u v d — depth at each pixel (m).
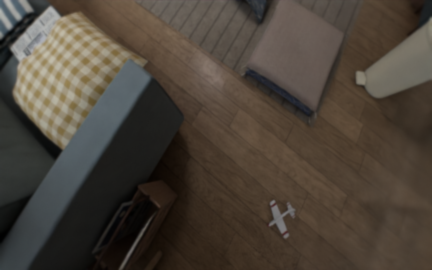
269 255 0.855
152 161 0.753
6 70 0.662
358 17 1.132
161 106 0.592
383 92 0.938
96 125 0.439
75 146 0.429
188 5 1.165
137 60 0.577
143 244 0.725
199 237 0.878
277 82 0.915
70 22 0.537
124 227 0.717
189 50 1.097
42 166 0.478
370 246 0.853
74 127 0.498
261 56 0.918
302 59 0.907
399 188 0.907
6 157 0.431
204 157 0.959
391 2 1.156
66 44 0.502
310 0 1.160
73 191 0.407
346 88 1.029
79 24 0.547
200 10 1.155
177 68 1.073
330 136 0.971
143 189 0.672
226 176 0.937
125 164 0.555
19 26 0.663
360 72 1.017
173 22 1.139
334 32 0.943
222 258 0.857
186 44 1.107
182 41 1.112
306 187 0.918
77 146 0.429
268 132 0.982
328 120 0.990
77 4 1.193
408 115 0.989
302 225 0.880
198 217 0.897
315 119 0.989
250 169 0.942
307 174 0.931
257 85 1.037
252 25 1.124
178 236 0.880
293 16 0.962
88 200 0.468
